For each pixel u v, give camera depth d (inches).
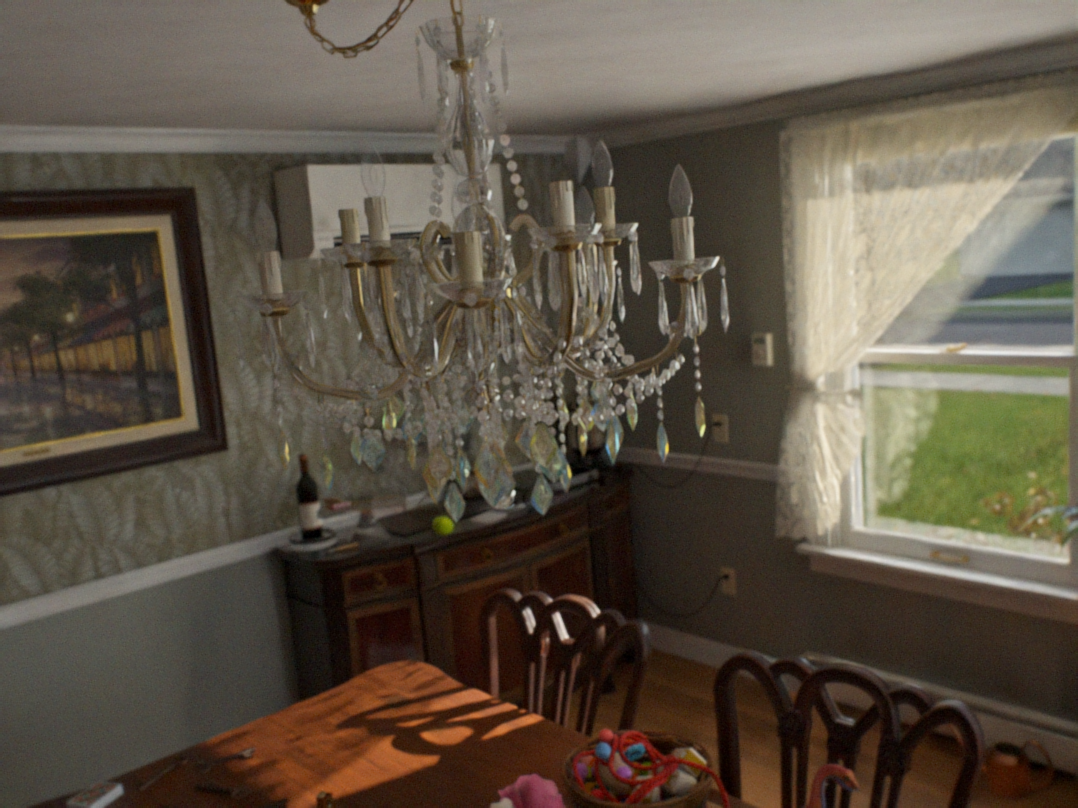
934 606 140.86
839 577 151.39
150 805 81.77
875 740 143.13
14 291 116.08
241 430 136.73
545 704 152.55
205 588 134.59
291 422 141.76
